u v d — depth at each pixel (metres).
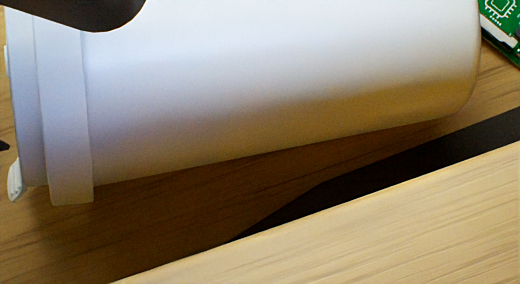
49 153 0.309
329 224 0.190
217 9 0.316
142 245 0.387
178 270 0.188
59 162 0.312
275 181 0.391
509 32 0.397
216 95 0.320
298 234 0.190
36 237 0.386
